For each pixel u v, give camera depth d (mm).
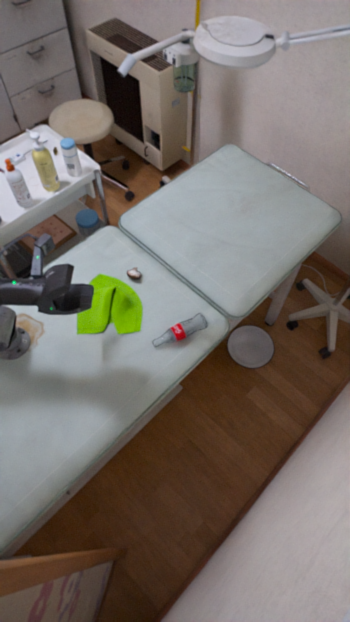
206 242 1437
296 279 2205
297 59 1622
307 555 520
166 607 1407
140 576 1475
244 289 1340
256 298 1342
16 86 2379
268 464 1702
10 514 971
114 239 1422
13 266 1496
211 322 1273
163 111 2122
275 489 1318
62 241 1627
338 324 2072
